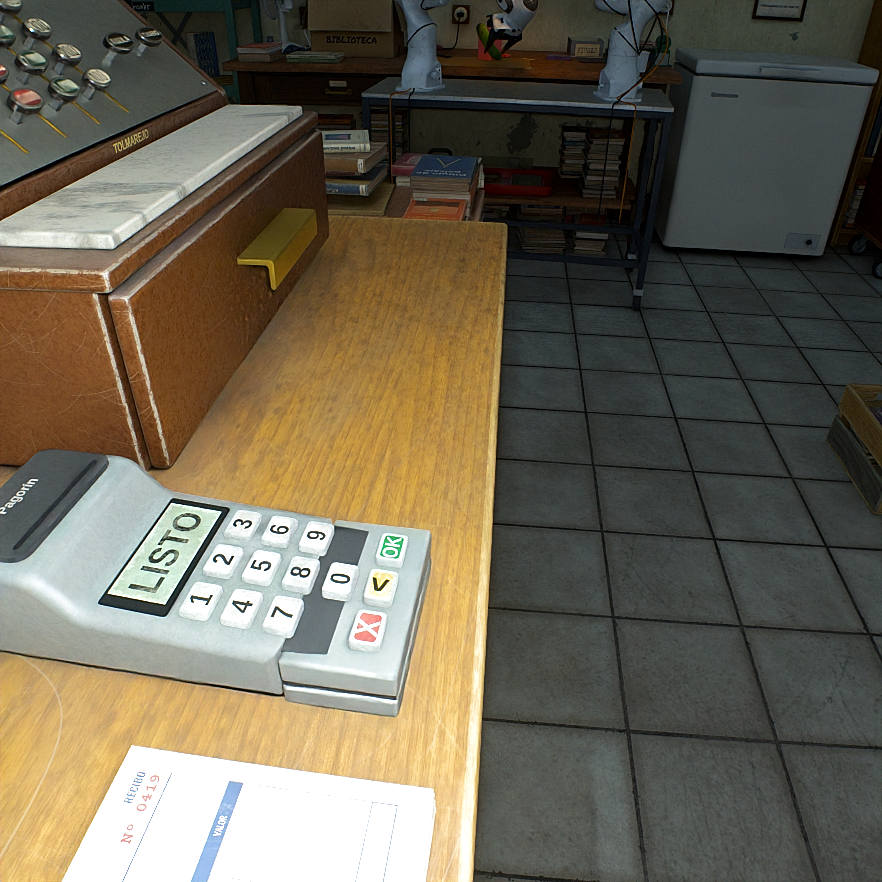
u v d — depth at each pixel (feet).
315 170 2.068
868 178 11.023
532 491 6.281
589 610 5.147
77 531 0.956
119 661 0.934
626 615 5.111
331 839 0.726
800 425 7.236
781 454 6.803
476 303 2.002
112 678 0.954
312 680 0.891
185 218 1.274
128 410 1.190
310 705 0.928
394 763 0.862
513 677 4.658
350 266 2.224
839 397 7.719
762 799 3.969
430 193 4.807
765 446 6.912
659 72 9.610
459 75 9.669
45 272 1.037
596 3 8.140
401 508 1.262
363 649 0.894
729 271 10.802
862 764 4.142
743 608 5.174
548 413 7.348
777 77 9.738
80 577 0.927
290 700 0.924
